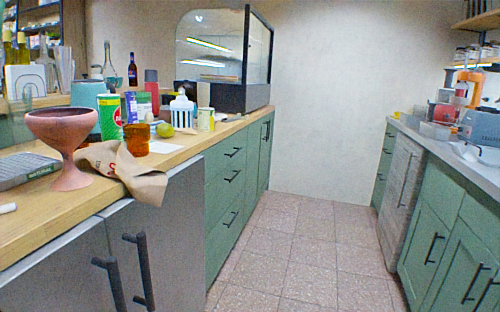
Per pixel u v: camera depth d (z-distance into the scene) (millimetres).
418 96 2084
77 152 660
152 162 722
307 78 2299
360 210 2365
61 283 413
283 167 2589
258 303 1313
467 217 847
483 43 1314
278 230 1987
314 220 2158
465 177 902
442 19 1871
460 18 1825
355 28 2081
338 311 1275
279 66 2338
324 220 2165
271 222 2091
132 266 616
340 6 2065
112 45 2755
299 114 2404
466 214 857
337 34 2133
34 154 658
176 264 846
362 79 2176
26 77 840
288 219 2151
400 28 1984
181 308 920
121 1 2584
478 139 1199
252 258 1659
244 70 1587
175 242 823
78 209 470
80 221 477
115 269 472
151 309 615
